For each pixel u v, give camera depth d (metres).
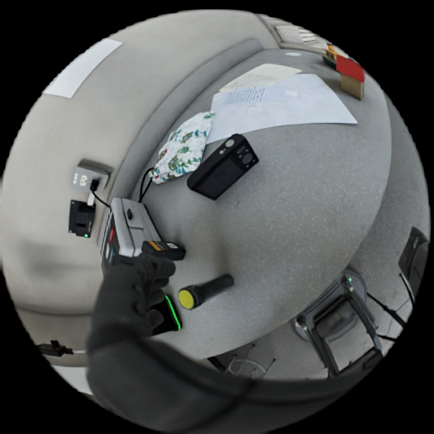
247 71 0.210
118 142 0.289
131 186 0.404
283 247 0.148
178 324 0.208
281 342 0.724
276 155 0.163
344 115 0.090
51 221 0.230
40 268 0.212
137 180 0.406
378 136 0.053
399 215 0.276
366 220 0.087
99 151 0.263
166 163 0.246
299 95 0.135
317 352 0.305
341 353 0.341
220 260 0.194
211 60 0.205
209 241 0.209
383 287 0.313
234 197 0.194
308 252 0.130
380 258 0.400
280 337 0.744
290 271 0.138
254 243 0.169
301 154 0.143
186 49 0.143
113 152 0.298
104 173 0.298
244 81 0.211
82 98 0.105
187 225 0.239
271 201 0.163
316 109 0.121
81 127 0.170
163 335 0.252
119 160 0.329
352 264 0.563
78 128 0.164
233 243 0.186
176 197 0.268
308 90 0.122
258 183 0.176
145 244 0.189
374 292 0.369
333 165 0.116
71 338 0.302
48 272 0.261
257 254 0.165
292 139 0.150
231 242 0.188
